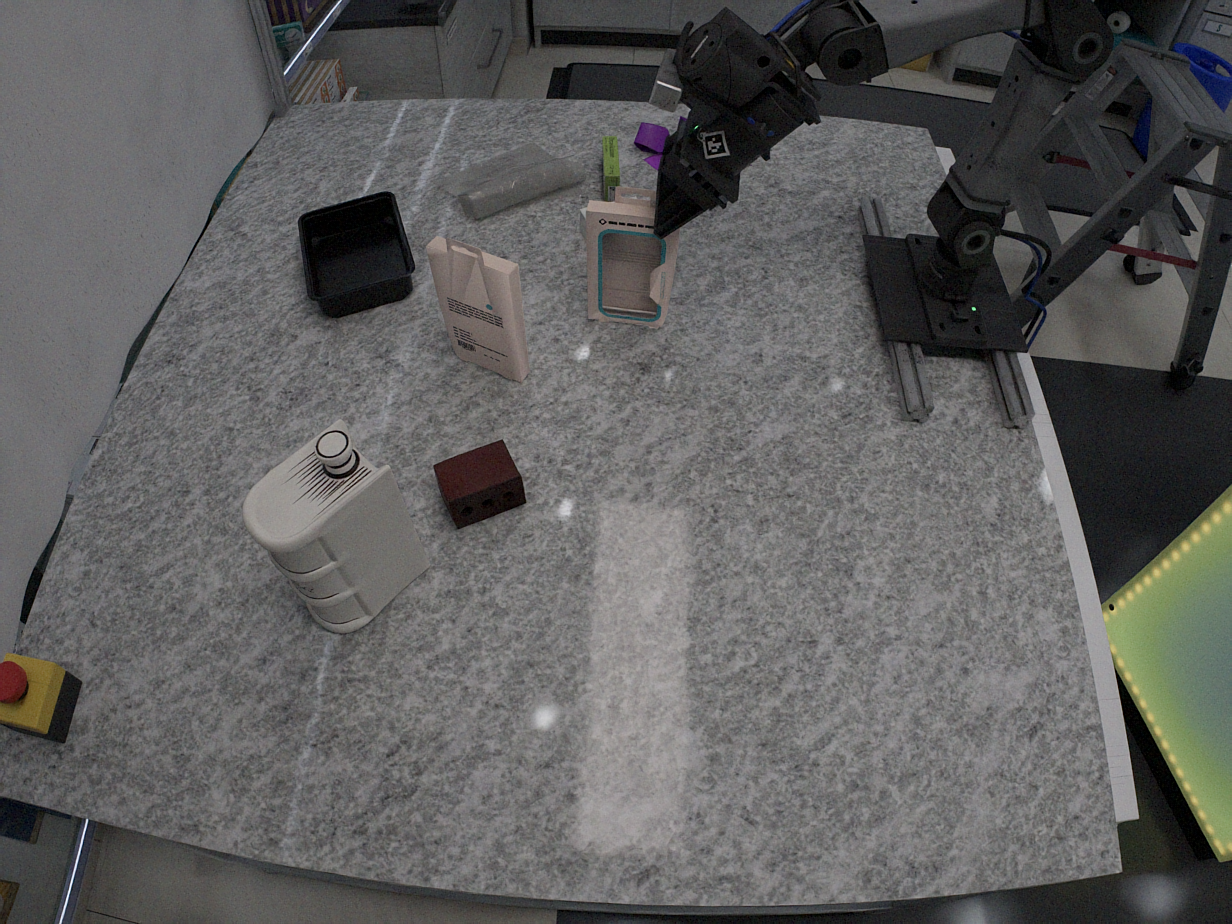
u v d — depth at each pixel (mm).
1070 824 618
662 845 619
